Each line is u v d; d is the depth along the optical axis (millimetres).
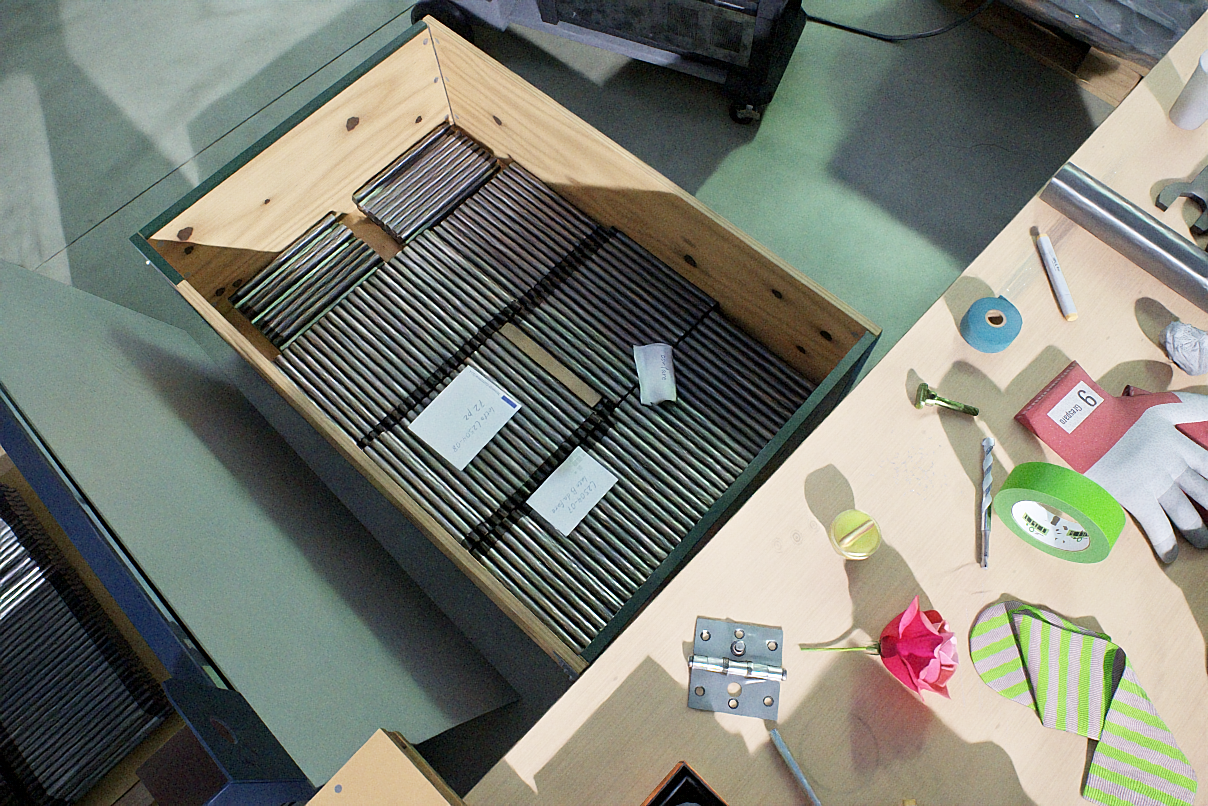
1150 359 956
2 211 2181
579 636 1452
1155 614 839
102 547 1026
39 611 1520
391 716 1217
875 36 2355
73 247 2127
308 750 1003
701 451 1606
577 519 1554
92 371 1435
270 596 1248
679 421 1633
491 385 1671
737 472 1586
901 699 812
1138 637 830
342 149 1803
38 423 1162
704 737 802
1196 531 849
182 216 1589
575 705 817
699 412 1641
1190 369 929
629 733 805
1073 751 788
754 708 809
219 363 1978
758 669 814
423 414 1648
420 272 1785
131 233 2140
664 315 1737
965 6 2376
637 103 2278
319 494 1765
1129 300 988
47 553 1563
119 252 2117
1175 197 1036
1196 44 1156
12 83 2372
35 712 1446
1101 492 773
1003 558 866
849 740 798
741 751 796
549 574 1497
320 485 1816
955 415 933
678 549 1284
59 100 2338
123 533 1095
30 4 2506
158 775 912
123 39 2431
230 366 1974
